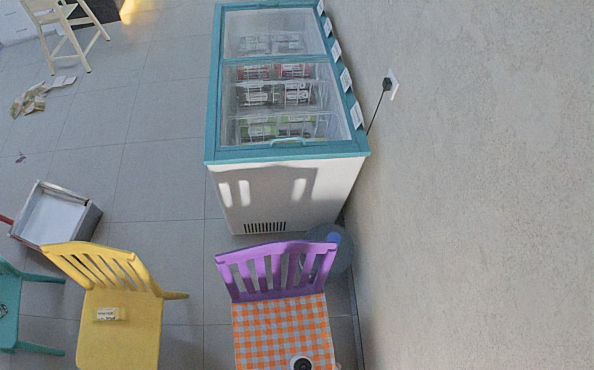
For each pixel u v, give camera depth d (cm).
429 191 83.5
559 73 36.0
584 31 29.7
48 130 243.4
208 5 324.6
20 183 217.6
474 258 62.4
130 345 123.3
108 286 134.5
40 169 223.3
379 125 119.1
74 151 230.3
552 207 40.0
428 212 84.5
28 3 214.6
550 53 37.0
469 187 64.3
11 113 253.9
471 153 62.7
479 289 59.9
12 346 120.3
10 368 149.8
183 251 188.8
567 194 36.8
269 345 123.0
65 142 235.4
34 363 152.7
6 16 284.2
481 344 57.1
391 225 112.9
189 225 197.1
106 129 239.5
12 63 301.8
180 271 182.6
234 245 189.9
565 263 36.8
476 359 58.2
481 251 59.9
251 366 118.8
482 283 59.0
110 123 242.4
